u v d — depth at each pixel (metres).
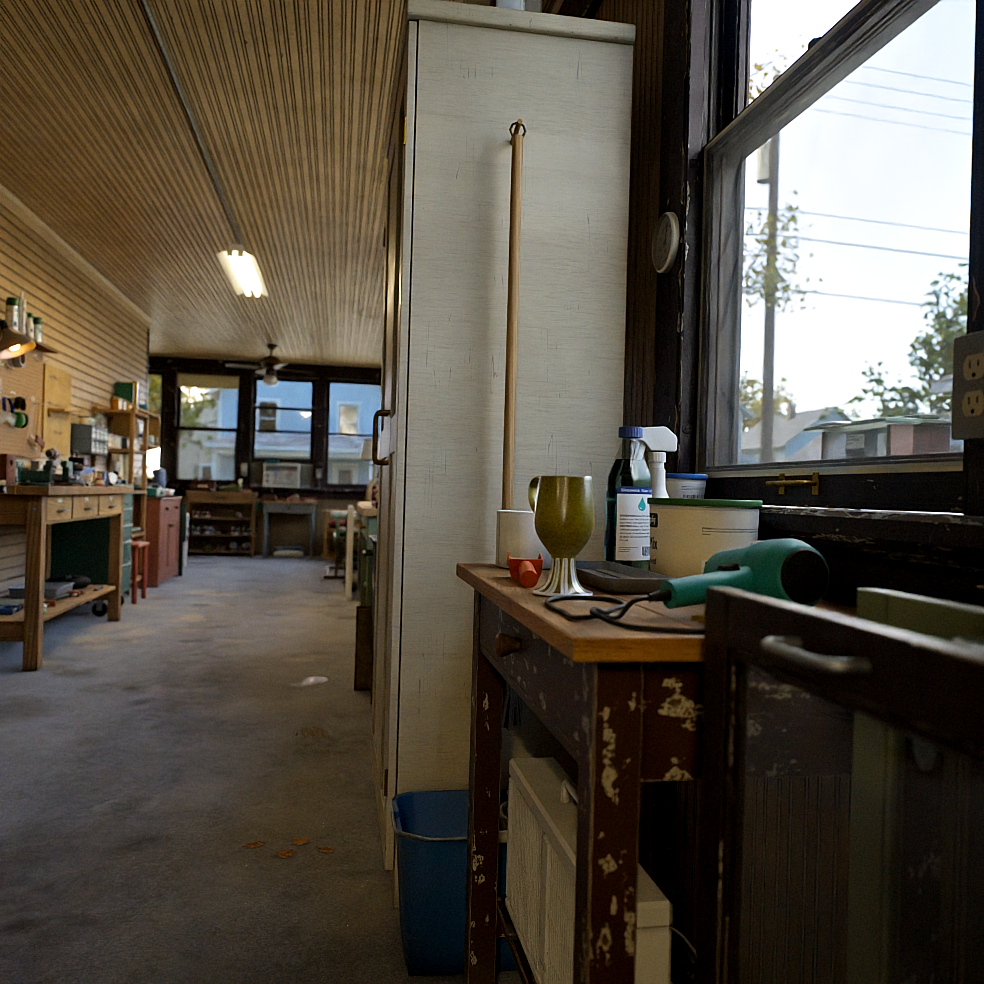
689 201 1.905
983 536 0.909
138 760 2.974
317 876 2.125
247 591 7.801
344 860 2.221
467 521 1.998
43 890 2.013
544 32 2.017
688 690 0.878
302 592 7.834
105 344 7.590
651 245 2.186
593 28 2.024
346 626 5.982
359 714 3.661
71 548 6.017
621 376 2.060
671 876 1.627
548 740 2.032
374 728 2.745
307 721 3.529
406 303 1.974
